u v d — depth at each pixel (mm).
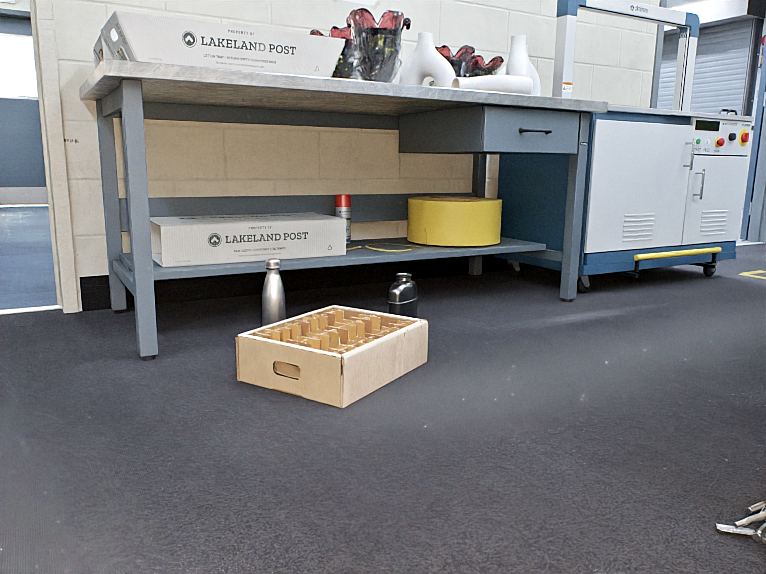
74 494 1046
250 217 2234
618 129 2575
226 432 1291
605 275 3191
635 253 2771
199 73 1631
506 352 1865
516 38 2409
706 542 934
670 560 891
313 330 1752
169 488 1068
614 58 3424
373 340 1545
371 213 2732
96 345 1882
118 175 2284
